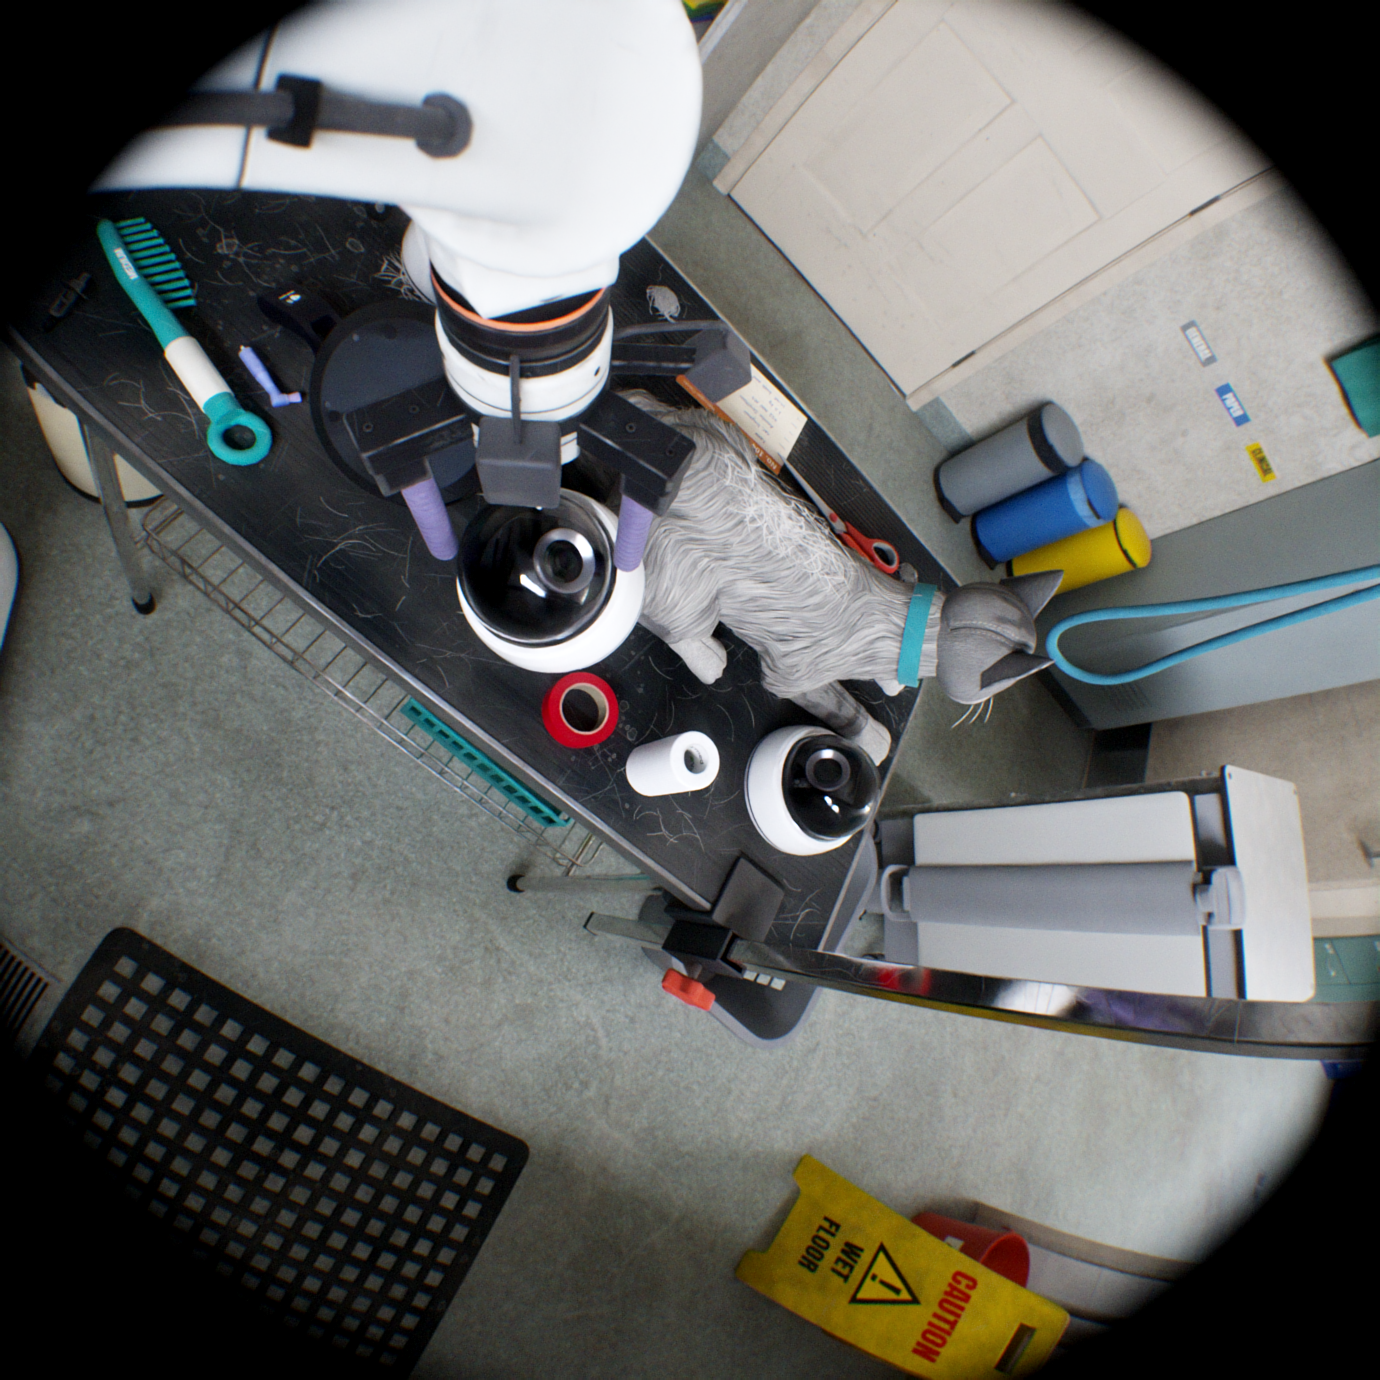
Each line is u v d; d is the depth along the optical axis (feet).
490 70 0.401
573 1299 3.670
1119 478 7.078
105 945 2.913
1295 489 6.138
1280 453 5.977
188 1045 3.014
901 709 2.506
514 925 4.048
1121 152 4.855
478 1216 3.518
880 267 6.634
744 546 1.727
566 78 0.453
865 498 2.661
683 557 1.661
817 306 7.121
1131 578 7.249
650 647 1.967
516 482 0.886
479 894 3.979
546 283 0.683
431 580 1.662
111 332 1.349
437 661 1.627
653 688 1.938
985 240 5.974
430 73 0.369
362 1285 3.101
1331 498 5.659
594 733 1.752
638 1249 3.959
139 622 3.307
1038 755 7.505
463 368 0.796
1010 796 4.757
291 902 3.435
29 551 3.055
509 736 1.680
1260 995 3.193
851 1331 3.619
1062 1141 6.419
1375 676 5.485
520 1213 3.655
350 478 1.560
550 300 0.698
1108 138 4.823
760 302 6.610
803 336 6.857
